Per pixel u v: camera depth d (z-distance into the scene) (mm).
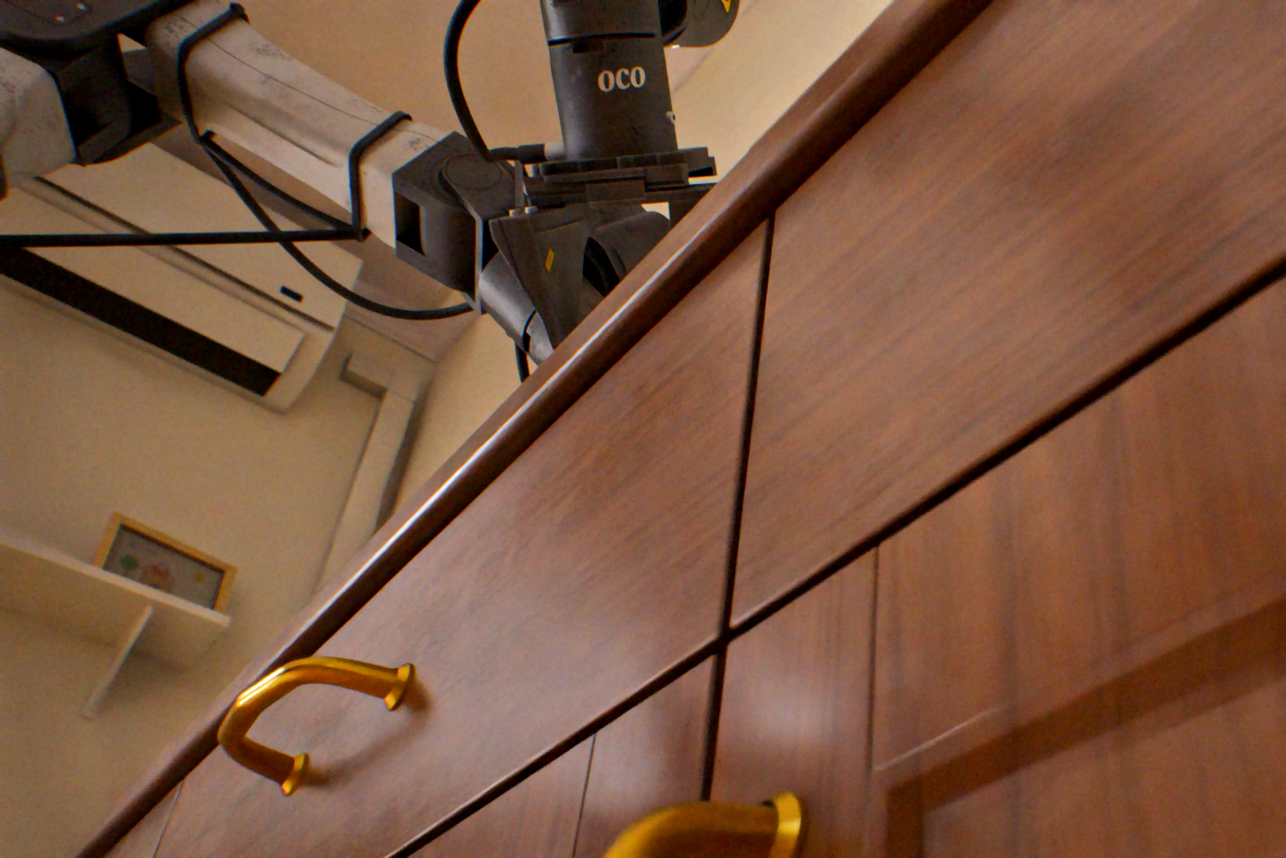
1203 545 221
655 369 463
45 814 1976
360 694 573
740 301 429
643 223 796
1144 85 297
